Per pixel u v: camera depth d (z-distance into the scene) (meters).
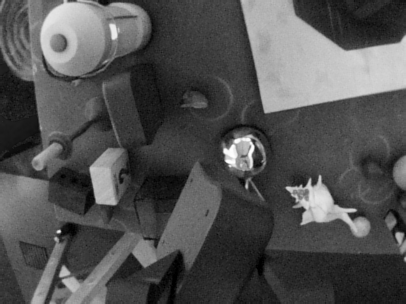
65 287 1.789
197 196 0.231
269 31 0.427
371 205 0.527
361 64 0.424
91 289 0.978
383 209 0.527
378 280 1.504
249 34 0.432
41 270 1.828
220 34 0.454
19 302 2.051
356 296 1.565
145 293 0.137
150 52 0.479
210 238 0.179
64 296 1.731
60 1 0.351
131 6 0.412
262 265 0.192
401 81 0.422
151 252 1.227
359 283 1.525
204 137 0.521
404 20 0.380
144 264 1.258
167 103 0.507
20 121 1.041
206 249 0.180
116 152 0.531
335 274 1.517
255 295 1.640
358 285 1.531
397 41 0.393
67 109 0.536
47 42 0.288
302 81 0.447
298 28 0.419
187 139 0.527
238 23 0.445
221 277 0.183
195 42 0.464
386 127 0.470
